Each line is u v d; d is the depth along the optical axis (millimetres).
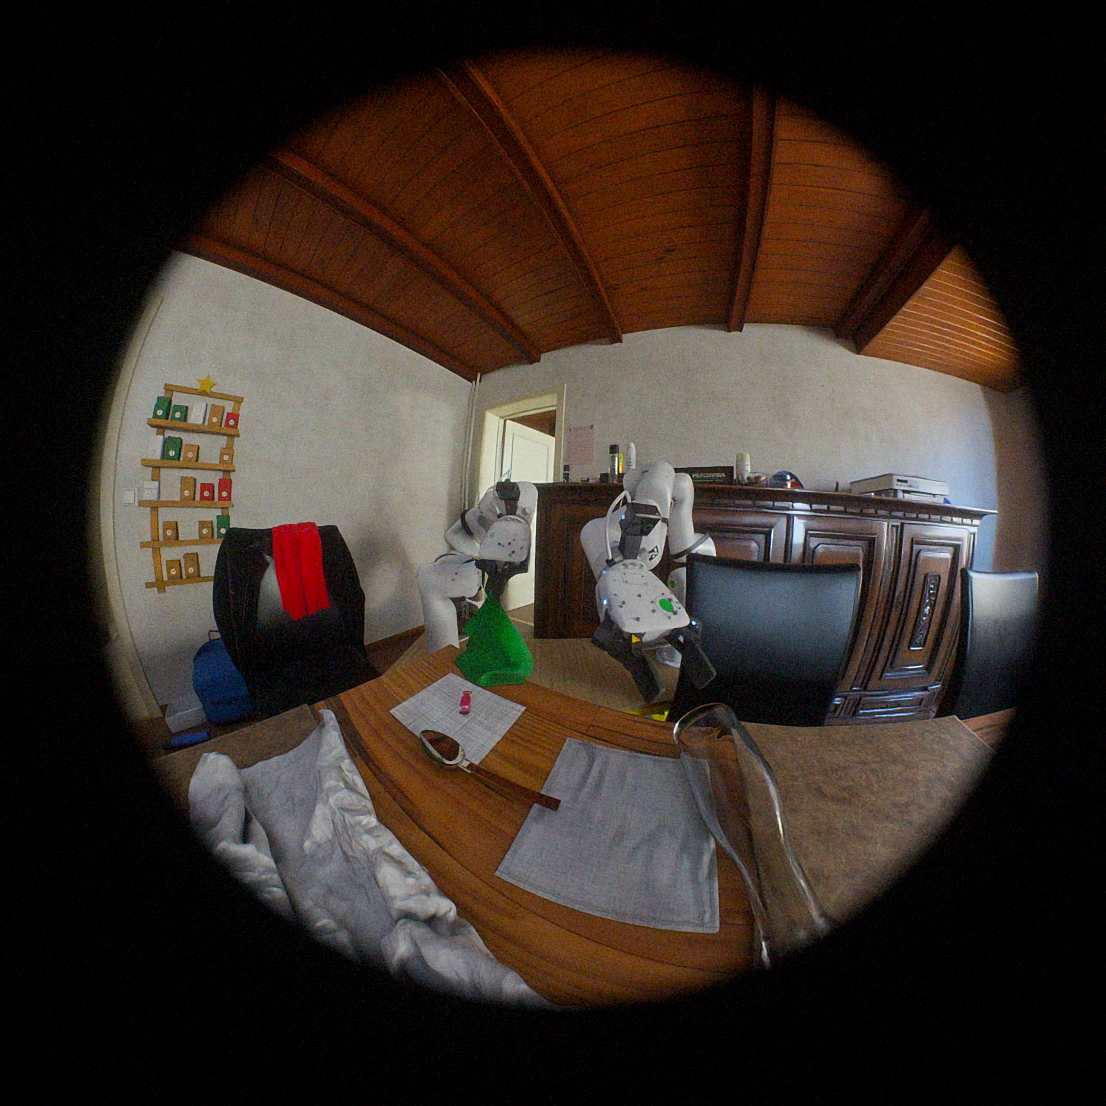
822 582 355
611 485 1040
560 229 637
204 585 436
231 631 343
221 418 445
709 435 1278
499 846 103
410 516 1673
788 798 108
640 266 859
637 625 234
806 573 378
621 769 193
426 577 545
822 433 957
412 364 1476
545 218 574
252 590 427
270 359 607
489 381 2027
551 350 1716
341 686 492
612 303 1169
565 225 616
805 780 118
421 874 53
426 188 371
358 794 88
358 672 583
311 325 742
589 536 397
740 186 304
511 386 1910
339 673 548
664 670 620
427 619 552
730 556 890
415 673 332
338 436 1099
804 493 698
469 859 86
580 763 204
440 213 508
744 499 852
